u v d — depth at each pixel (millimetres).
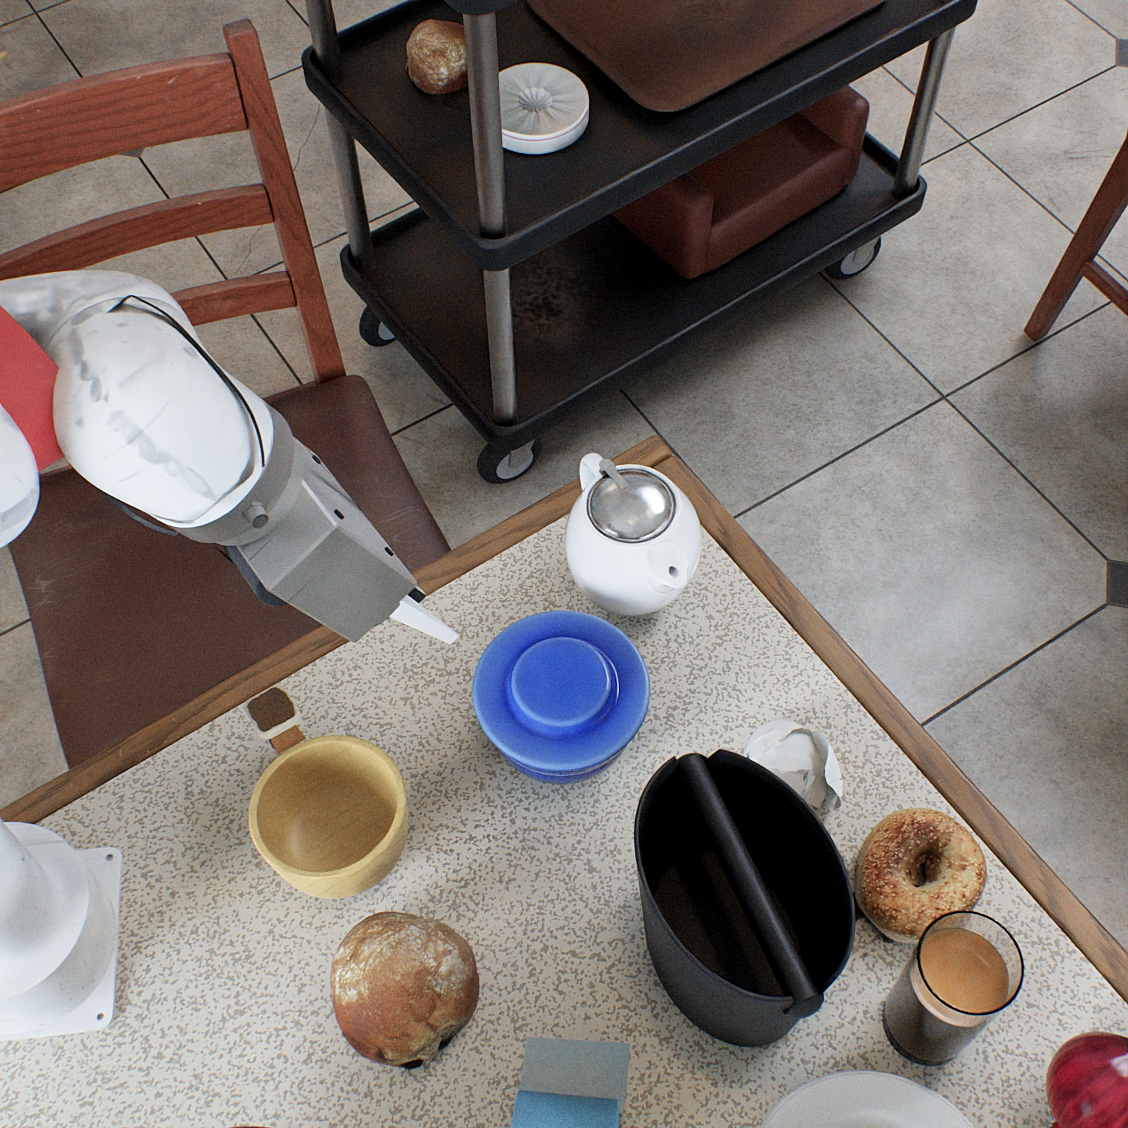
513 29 1919
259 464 703
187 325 701
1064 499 2145
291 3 2735
